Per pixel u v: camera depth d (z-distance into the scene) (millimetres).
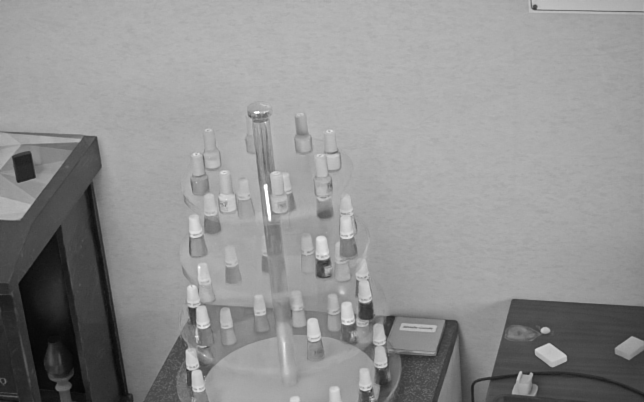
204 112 3299
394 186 3280
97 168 3391
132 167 3402
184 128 3328
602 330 3216
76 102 3358
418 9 3086
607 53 3040
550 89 3101
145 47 3259
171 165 3378
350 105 3216
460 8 3065
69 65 3320
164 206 3430
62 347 3529
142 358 3636
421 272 3362
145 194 3427
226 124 3301
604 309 3277
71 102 3361
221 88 3264
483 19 3065
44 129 3407
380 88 3183
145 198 3431
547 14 3031
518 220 3252
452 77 3136
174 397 3247
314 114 3244
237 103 3272
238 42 3206
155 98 3310
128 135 3367
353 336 3043
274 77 3225
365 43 3144
